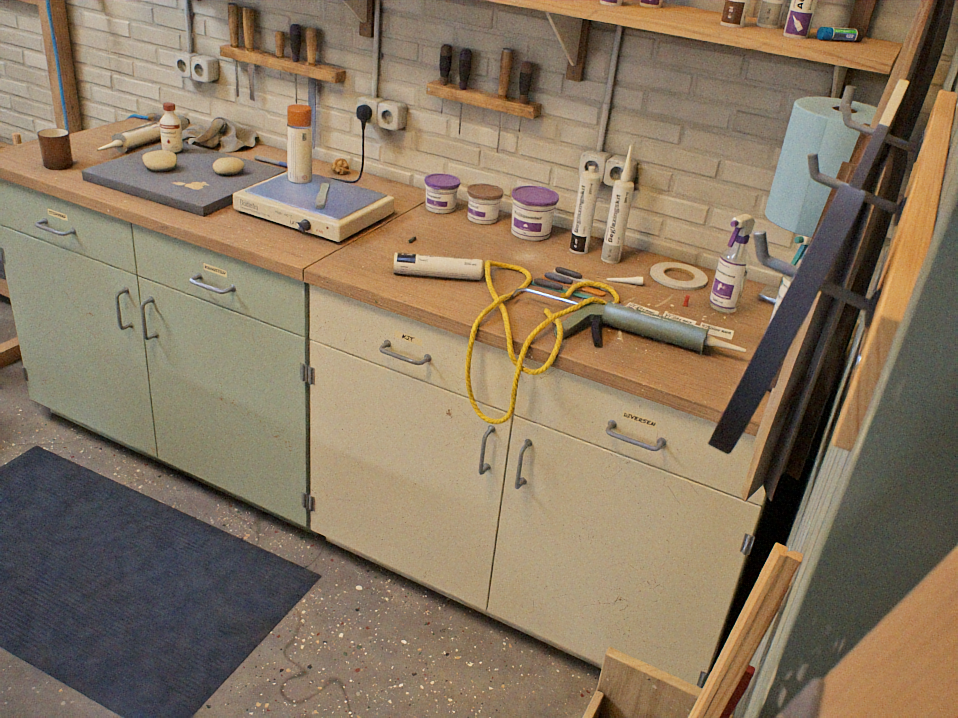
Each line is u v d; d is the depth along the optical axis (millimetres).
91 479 2708
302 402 2296
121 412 2696
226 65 2781
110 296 2487
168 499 2674
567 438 1943
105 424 2763
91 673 2113
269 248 2161
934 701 190
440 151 2544
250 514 2650
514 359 1869
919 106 1126
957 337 365
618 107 2250
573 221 2438
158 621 2263
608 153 2301
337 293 2083
